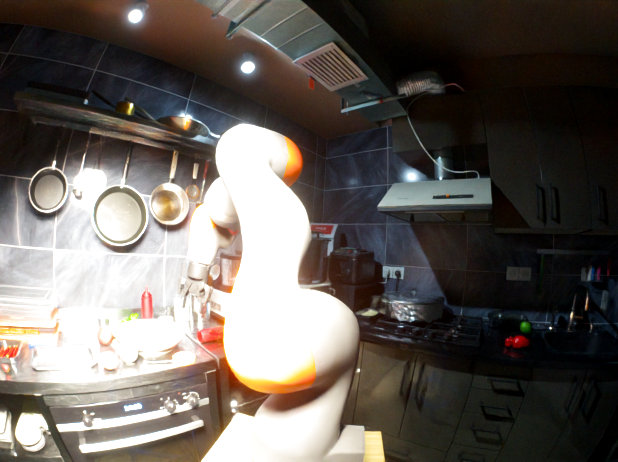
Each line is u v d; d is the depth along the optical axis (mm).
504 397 764
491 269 1361
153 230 1158
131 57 930
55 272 743
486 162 1413
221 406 833
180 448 813
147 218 1031
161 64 1080
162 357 740
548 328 997
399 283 1768
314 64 1050
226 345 334
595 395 447
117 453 613
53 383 360
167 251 1221
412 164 1742
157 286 1170
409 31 1332
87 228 880
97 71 800
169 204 1160
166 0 658
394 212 1325
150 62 1025
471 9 964
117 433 480
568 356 620
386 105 1391
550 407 597
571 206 831
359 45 982
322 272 1524
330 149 2270
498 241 1345
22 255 604
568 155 832
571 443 437
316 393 380
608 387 407
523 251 1230
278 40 896
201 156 1306
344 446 357
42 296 676
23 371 312
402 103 1393
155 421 599
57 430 320
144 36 849
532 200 982
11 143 509
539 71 1091
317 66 1064
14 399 338
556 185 889
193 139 1056
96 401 461
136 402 563
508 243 1300
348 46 917
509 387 761
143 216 1040
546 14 691
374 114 1522
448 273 1547
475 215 1192
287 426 346
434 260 1619
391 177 1871
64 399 377
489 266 1371
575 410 498
